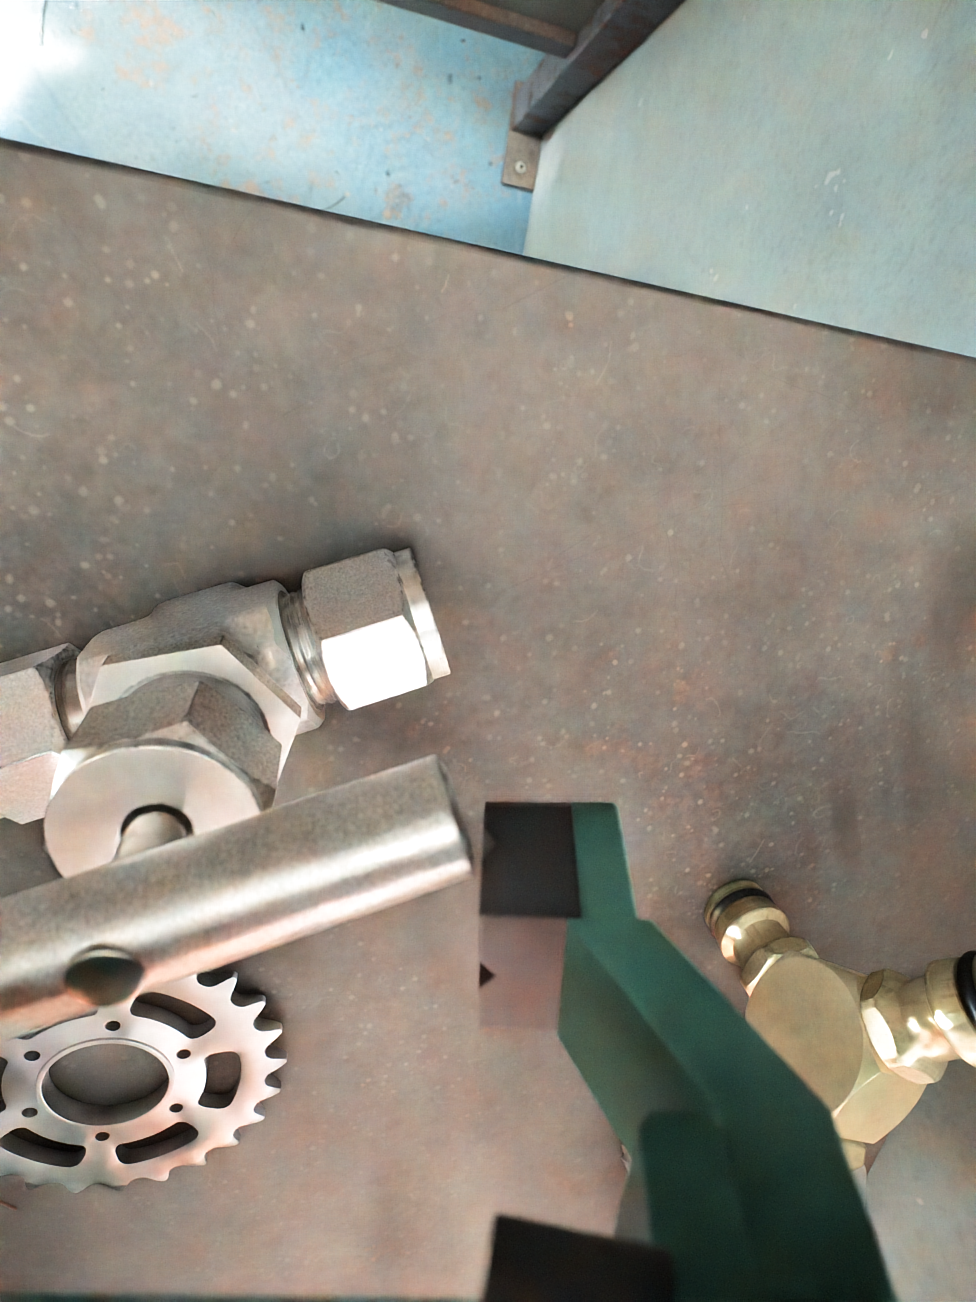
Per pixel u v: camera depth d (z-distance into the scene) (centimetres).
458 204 84.9
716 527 14.0
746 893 17.3
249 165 79.1
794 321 12.8
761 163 39.3
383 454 12.1
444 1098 18.6
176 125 76.4
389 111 80.0
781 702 16.0
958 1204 23.7
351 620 10.6
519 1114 19.5
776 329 12.7
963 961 12.4
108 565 11.8
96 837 7.8
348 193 82.1
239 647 10.1
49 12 70.9
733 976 19.2
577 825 7.6
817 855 18.1
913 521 14.9
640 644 14.6
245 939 6.3
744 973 15.9
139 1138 16.2
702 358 12.7
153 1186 17.5
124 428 11.1
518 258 11.4
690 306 12.3
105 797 7.7
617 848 7.3
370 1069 17.6
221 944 6.3
